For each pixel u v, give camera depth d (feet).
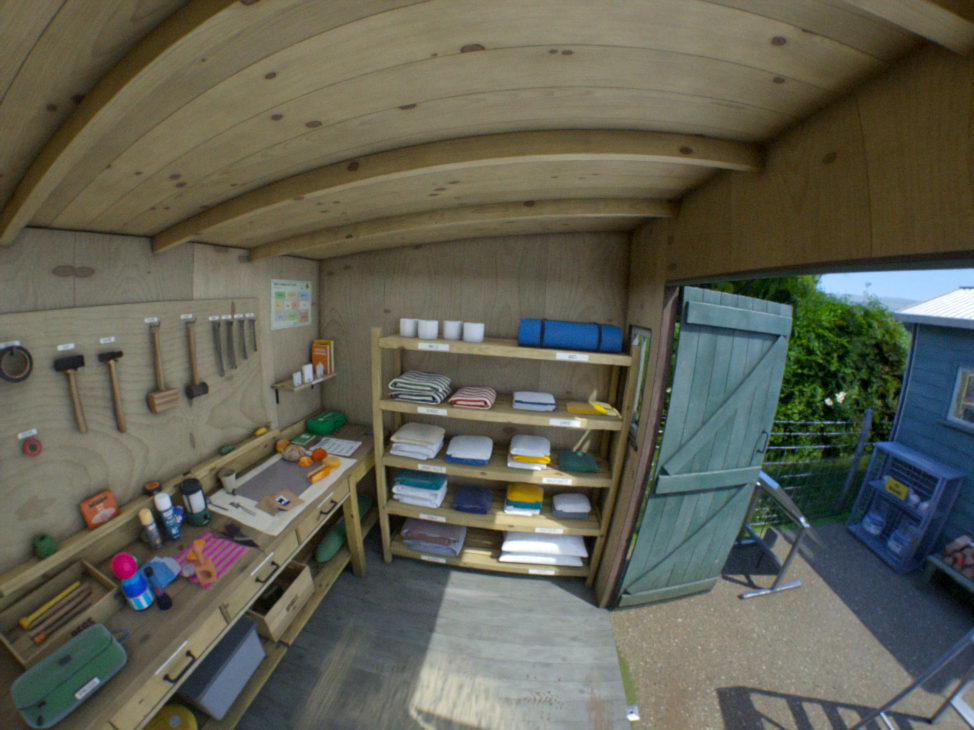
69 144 0.741
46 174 0.805
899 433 5.852
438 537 6.742
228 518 3.633
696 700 3.292
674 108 1.814
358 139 2.199
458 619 5.478
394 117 1.971
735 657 3.908
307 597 4.713
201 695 1.942
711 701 3.187
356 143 2.257
